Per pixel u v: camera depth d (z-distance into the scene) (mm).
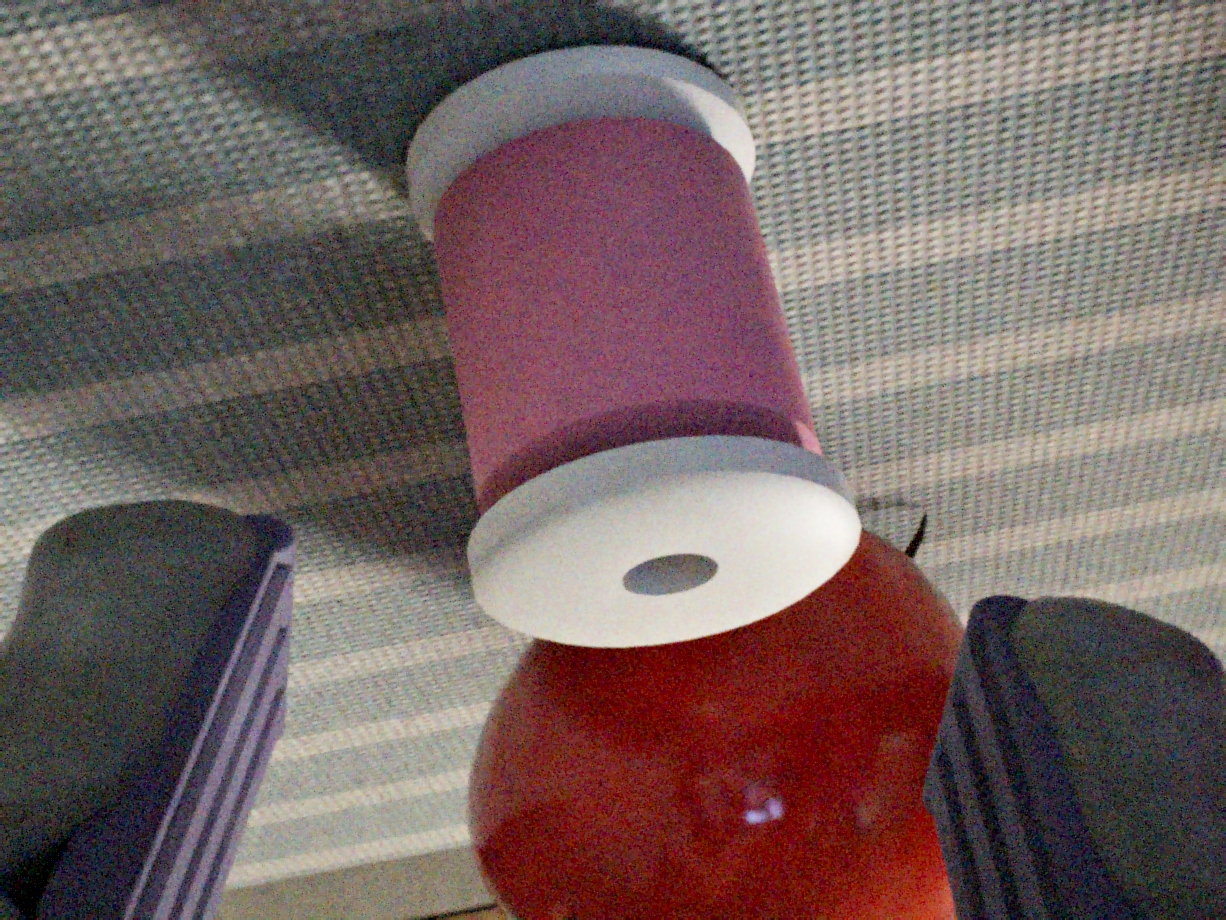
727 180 158
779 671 198
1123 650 108
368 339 191
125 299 179
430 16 153
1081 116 177
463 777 297
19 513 209
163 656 99
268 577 109
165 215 170
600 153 153
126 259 174
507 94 156
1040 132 178
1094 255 197
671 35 159
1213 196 191
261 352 190
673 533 142
